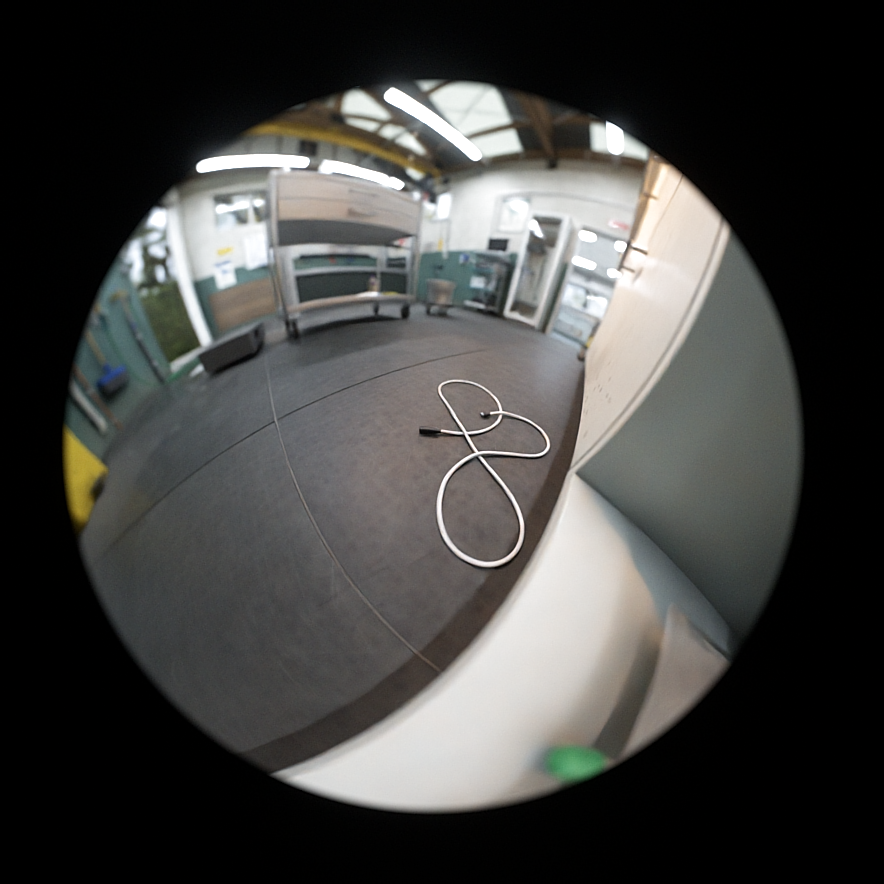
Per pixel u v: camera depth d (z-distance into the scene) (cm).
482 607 12.8
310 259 204.1
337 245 218.9
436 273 269.6
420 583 14.2
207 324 133.2
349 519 17.7
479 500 21.3
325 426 27.1
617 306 26.4
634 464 7.5
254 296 178.3
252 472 18.8
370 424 28.6
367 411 30.9
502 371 52.9
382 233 61.5
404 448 25.9
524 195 92.3
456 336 80.8
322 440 25.0
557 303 194.4
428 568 15.3
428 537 17.6
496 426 31.9
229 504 14.7
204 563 8.5
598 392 16.5
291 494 18.2
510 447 28.5
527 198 94.1
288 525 15.6
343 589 12.6
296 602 10.4
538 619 5.1
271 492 17.7
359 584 13.3
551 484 23.9
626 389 8.5
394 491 20.9
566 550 7.4
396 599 12.8
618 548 7.2
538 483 23.9
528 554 16.7
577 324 401.3
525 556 16.6
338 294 186.4
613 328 22.7
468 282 271.3
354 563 14.6
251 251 110.3
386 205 41.0
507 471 24.9
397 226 54.6
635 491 7.8
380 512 18.9
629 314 13.0
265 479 18.7
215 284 100.6
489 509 20.5
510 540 17.9
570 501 9.7
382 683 6.8
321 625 9.6
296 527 15.7
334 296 184.6
